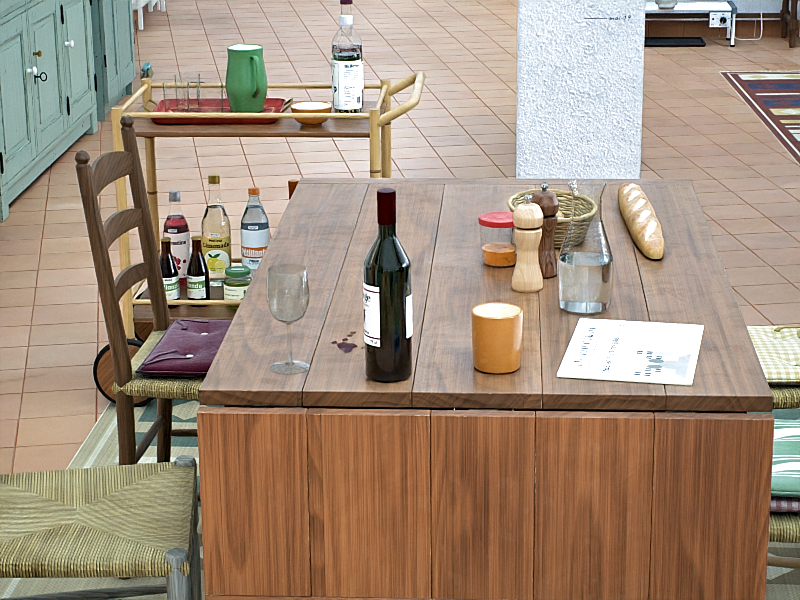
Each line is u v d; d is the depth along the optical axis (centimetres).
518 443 282.2
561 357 298.5
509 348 289.6
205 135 471.3
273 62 989.9
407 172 745.0
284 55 1010.7
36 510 317.4
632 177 594.1
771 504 311.3
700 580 287.2
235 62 486.2
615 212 386.2
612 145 591.4
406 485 285.4
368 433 283.2
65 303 580.4
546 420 280.8
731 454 280.7
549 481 283.8
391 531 287.9
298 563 290.4
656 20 1054.1
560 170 594.8
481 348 290.2
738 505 283.1
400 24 1109.9
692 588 287.7
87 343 542.6
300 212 388.7
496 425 281.5
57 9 752.7
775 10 1049.2
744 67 961.0
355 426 282.9
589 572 288.0
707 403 281.4
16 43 692.9
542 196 337.0
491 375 290.6
